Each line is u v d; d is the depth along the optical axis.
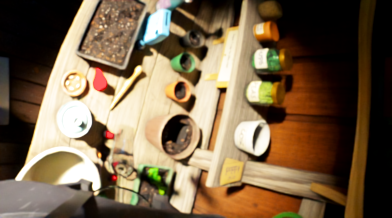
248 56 0.582
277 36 0.594
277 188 0.503
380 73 0.323
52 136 0.535
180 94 0.820
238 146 0.545
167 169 0.812
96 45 0.593
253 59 0.583
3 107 0.978
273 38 0.571
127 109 0.731
